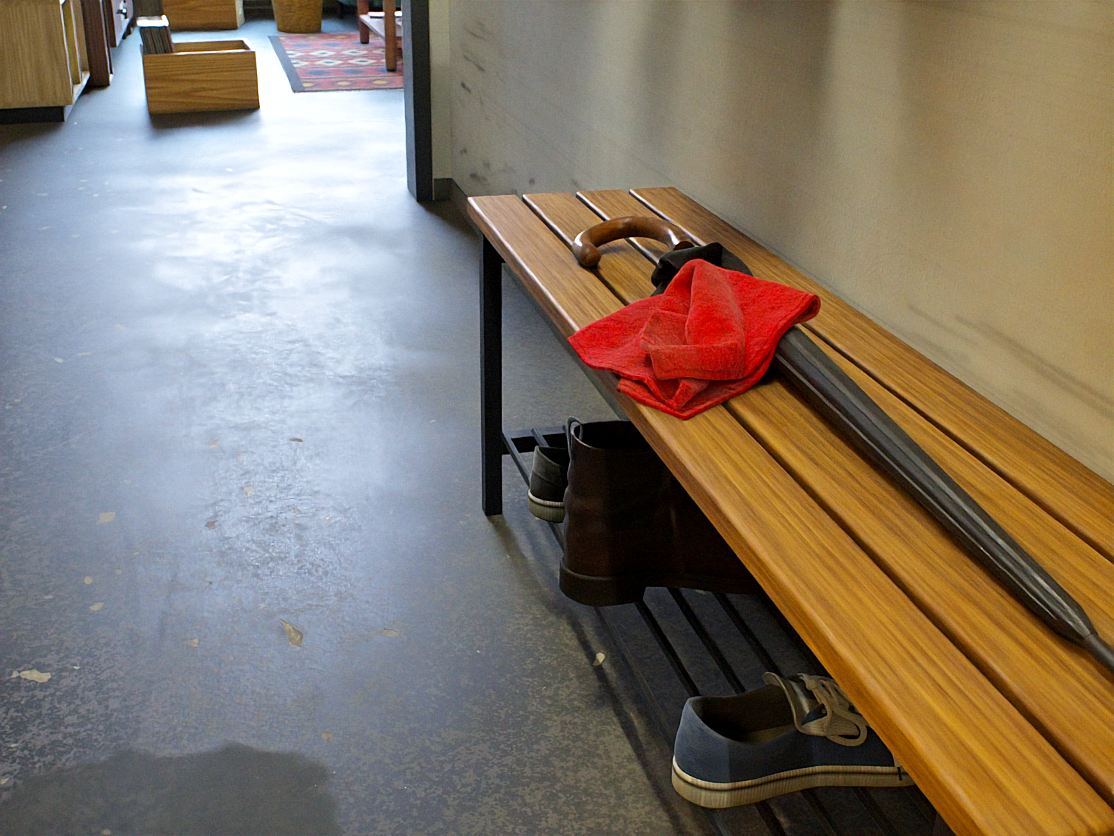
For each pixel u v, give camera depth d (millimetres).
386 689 1345
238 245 2916
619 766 1234
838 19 1194
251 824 1145
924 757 587
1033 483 851
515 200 1560
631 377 988
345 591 1527
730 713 1030
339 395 2093
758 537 777
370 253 2867
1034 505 821
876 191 1159
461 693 1341
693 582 1283
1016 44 929
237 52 4493
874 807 996
